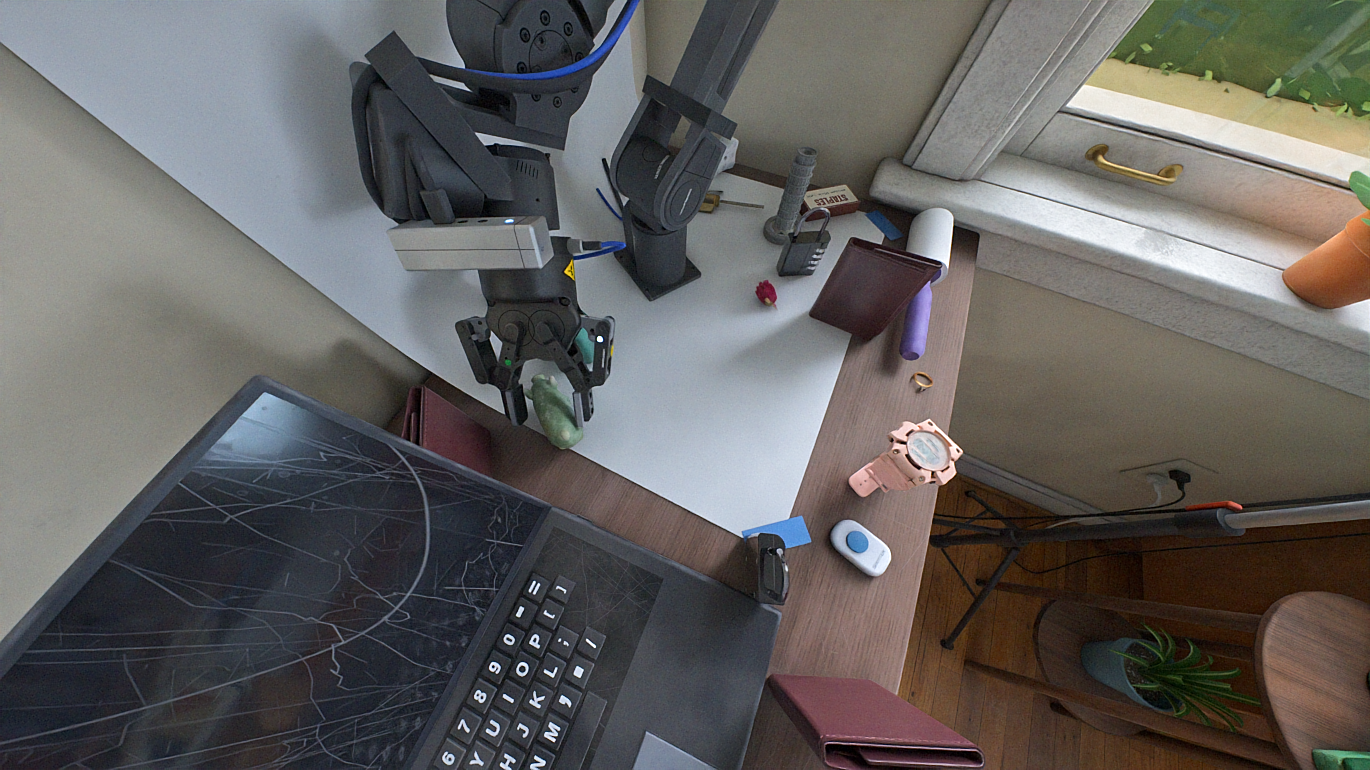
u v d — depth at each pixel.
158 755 0.135
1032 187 0.453
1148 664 0.582
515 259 0.204
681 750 0.245
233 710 0.153
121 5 0.148
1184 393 0.559
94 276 0.183
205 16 0.170
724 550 0.316
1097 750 0.766
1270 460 0.574
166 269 0.205
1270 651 0.402
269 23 0.190
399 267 0.315
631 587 0.291
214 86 0.182
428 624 0.233
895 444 0.281
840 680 0.265
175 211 0.199
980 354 0.690
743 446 0.357
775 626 0.277
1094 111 0.424
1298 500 0.356
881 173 0.473
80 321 0.184
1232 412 0.544
